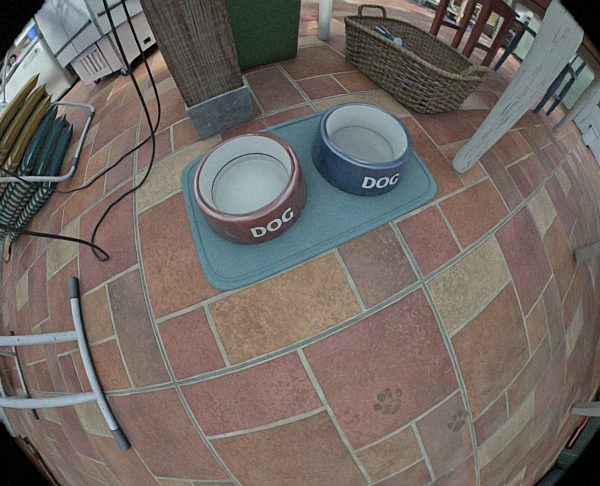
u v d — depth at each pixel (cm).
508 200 36.1
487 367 25.7
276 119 41.5
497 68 61.4
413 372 26.9
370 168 29.5
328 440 23.7
